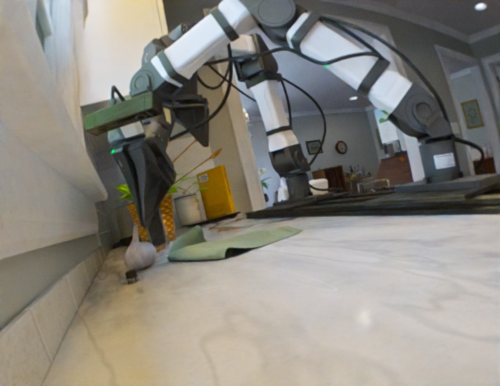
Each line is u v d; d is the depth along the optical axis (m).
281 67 3.726
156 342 0.198
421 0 2.090
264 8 0.413
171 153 1.673
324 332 0.160
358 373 0.115
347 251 0.318
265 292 0.255
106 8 0.814
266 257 0.390
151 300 0.309
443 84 2.581
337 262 0.288
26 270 0.209
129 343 0.203
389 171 3.397
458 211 0.333
